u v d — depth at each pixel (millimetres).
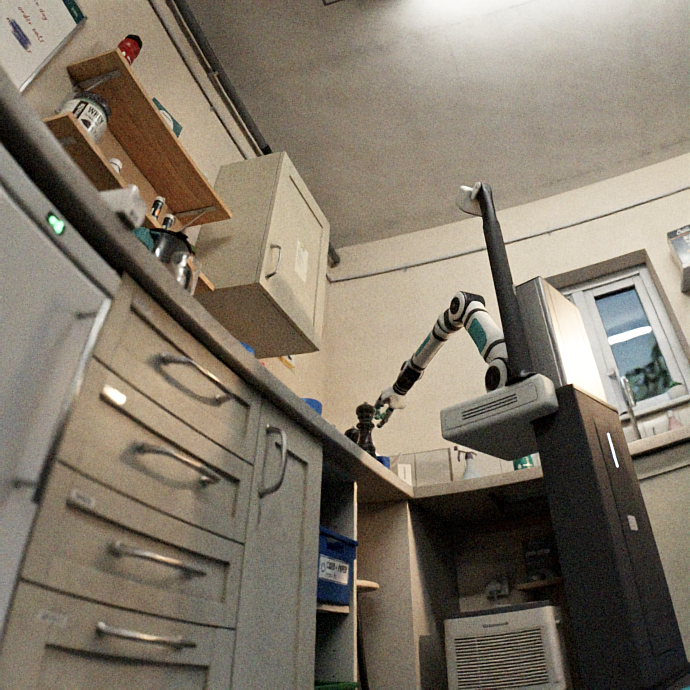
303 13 2333
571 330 1256
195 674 400
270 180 1991
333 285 2868
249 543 644
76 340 533
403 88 2544
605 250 2531
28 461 389
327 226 2314
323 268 2103
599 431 960
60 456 438
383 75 2504
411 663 873
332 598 801
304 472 908
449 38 2424
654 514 1094
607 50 2495
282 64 2454
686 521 1043
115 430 540
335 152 2722
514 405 993
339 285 2857
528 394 995
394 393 1686
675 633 612
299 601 669
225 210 1724
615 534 725
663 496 1130
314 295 1941
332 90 2534
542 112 2655
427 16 2365
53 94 1350
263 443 818
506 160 2801
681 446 1232
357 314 2654
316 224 2216
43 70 1337
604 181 2917
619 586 627
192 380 730
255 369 864
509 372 1205
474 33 2417
